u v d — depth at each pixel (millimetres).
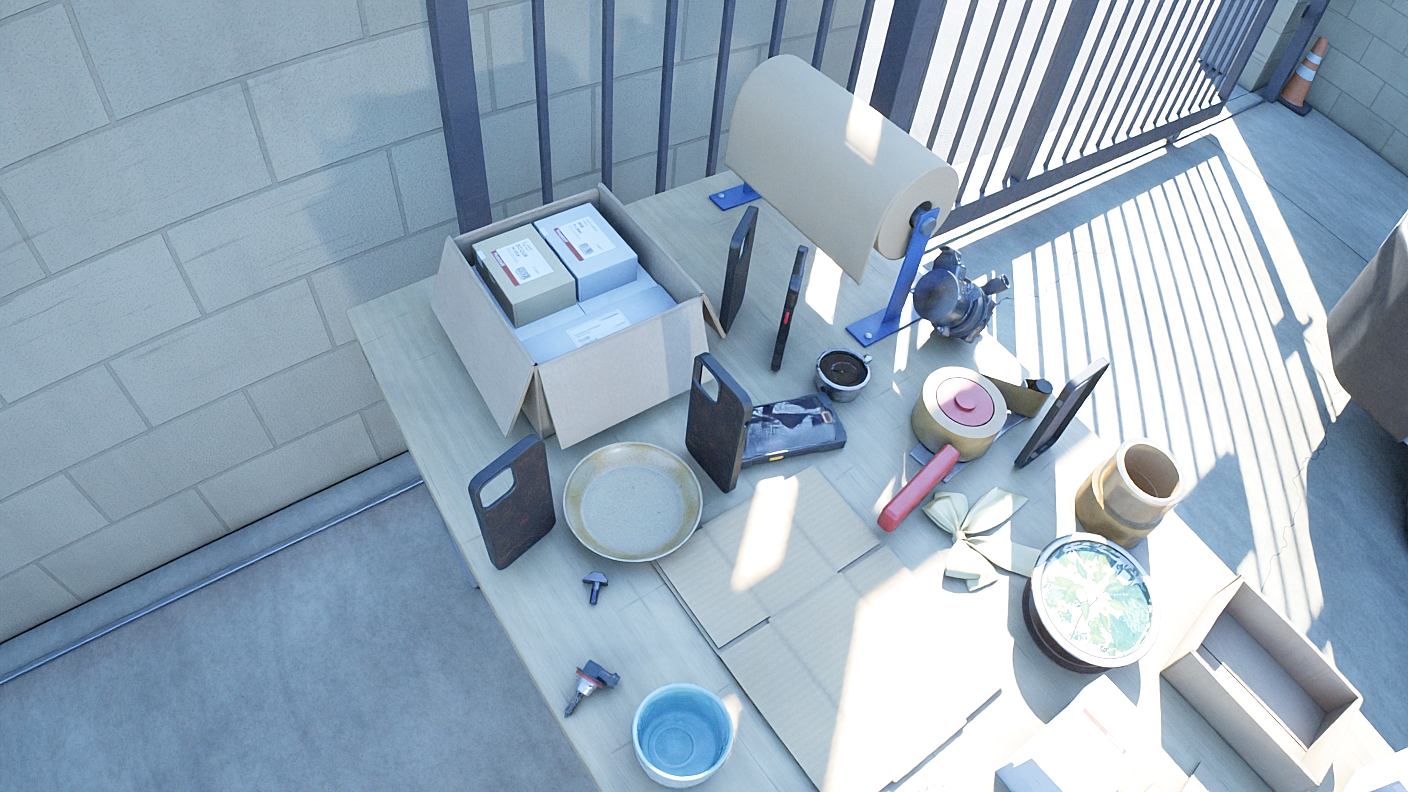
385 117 1174
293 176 1140
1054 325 2263
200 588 1480
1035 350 2184
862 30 1540
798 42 1604
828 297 1065
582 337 867
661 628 742
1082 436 947
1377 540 1834
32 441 1106
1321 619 1660
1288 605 1685
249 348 1305
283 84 1025
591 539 789
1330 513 1886
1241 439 2039
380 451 1719
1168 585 813
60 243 943
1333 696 689
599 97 1411
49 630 1355
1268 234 2795
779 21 1388
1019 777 636
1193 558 838
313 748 1312
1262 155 3272
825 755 666
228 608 1466
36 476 1152
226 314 1226
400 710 1387
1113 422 2033
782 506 837
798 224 1013
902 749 674
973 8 1686
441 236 1417
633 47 1372
